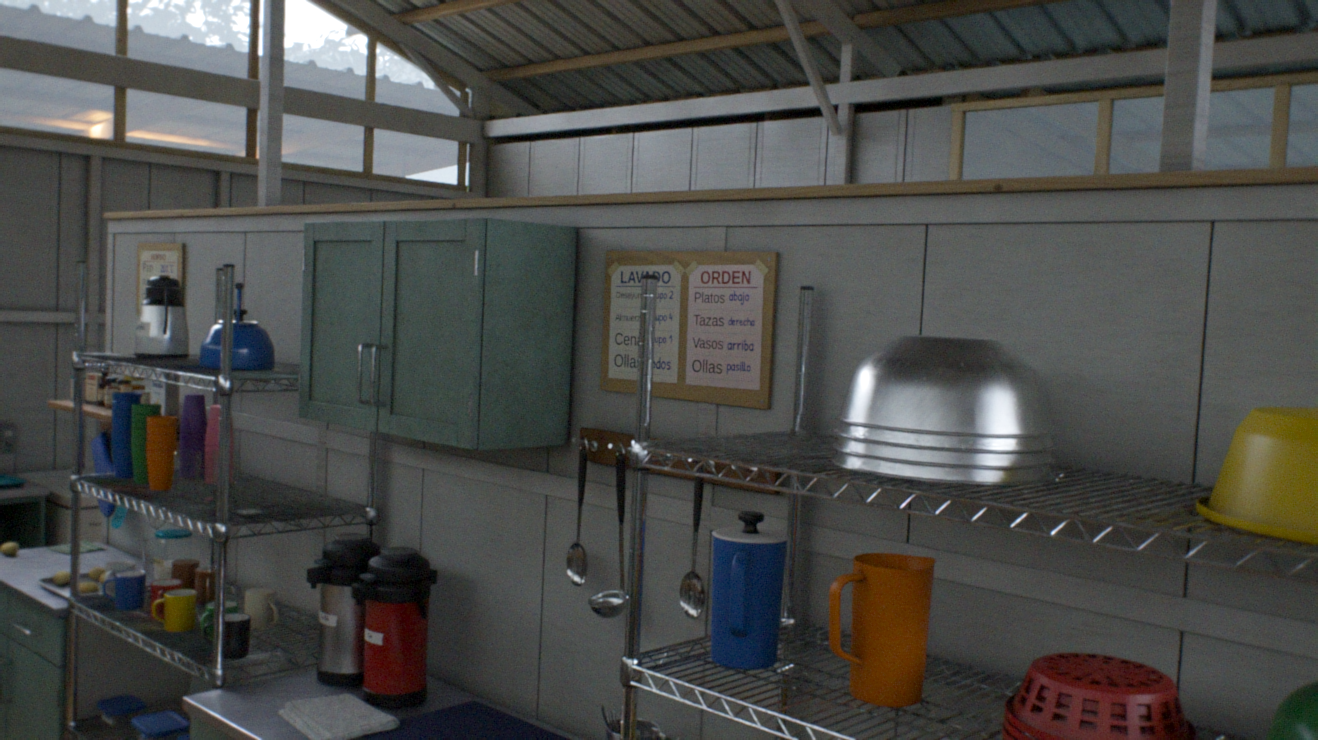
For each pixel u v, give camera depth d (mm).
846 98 5844
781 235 2305
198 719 2808
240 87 6546
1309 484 1317
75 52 5919
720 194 2386
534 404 2621
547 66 7402
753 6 6085
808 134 6064
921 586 1766
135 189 6234
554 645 2759
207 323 3879
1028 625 1970
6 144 5727
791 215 2283
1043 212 1941
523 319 2581
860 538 2186
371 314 2747
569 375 2689
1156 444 1826
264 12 3634
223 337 2854
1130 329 1851
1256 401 1729
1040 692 1582
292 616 3414
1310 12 4952
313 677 3006
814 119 6038
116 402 3447
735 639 1920
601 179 7081
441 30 7396
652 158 6799
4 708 3857
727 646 1928
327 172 7013
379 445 3221
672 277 2483
